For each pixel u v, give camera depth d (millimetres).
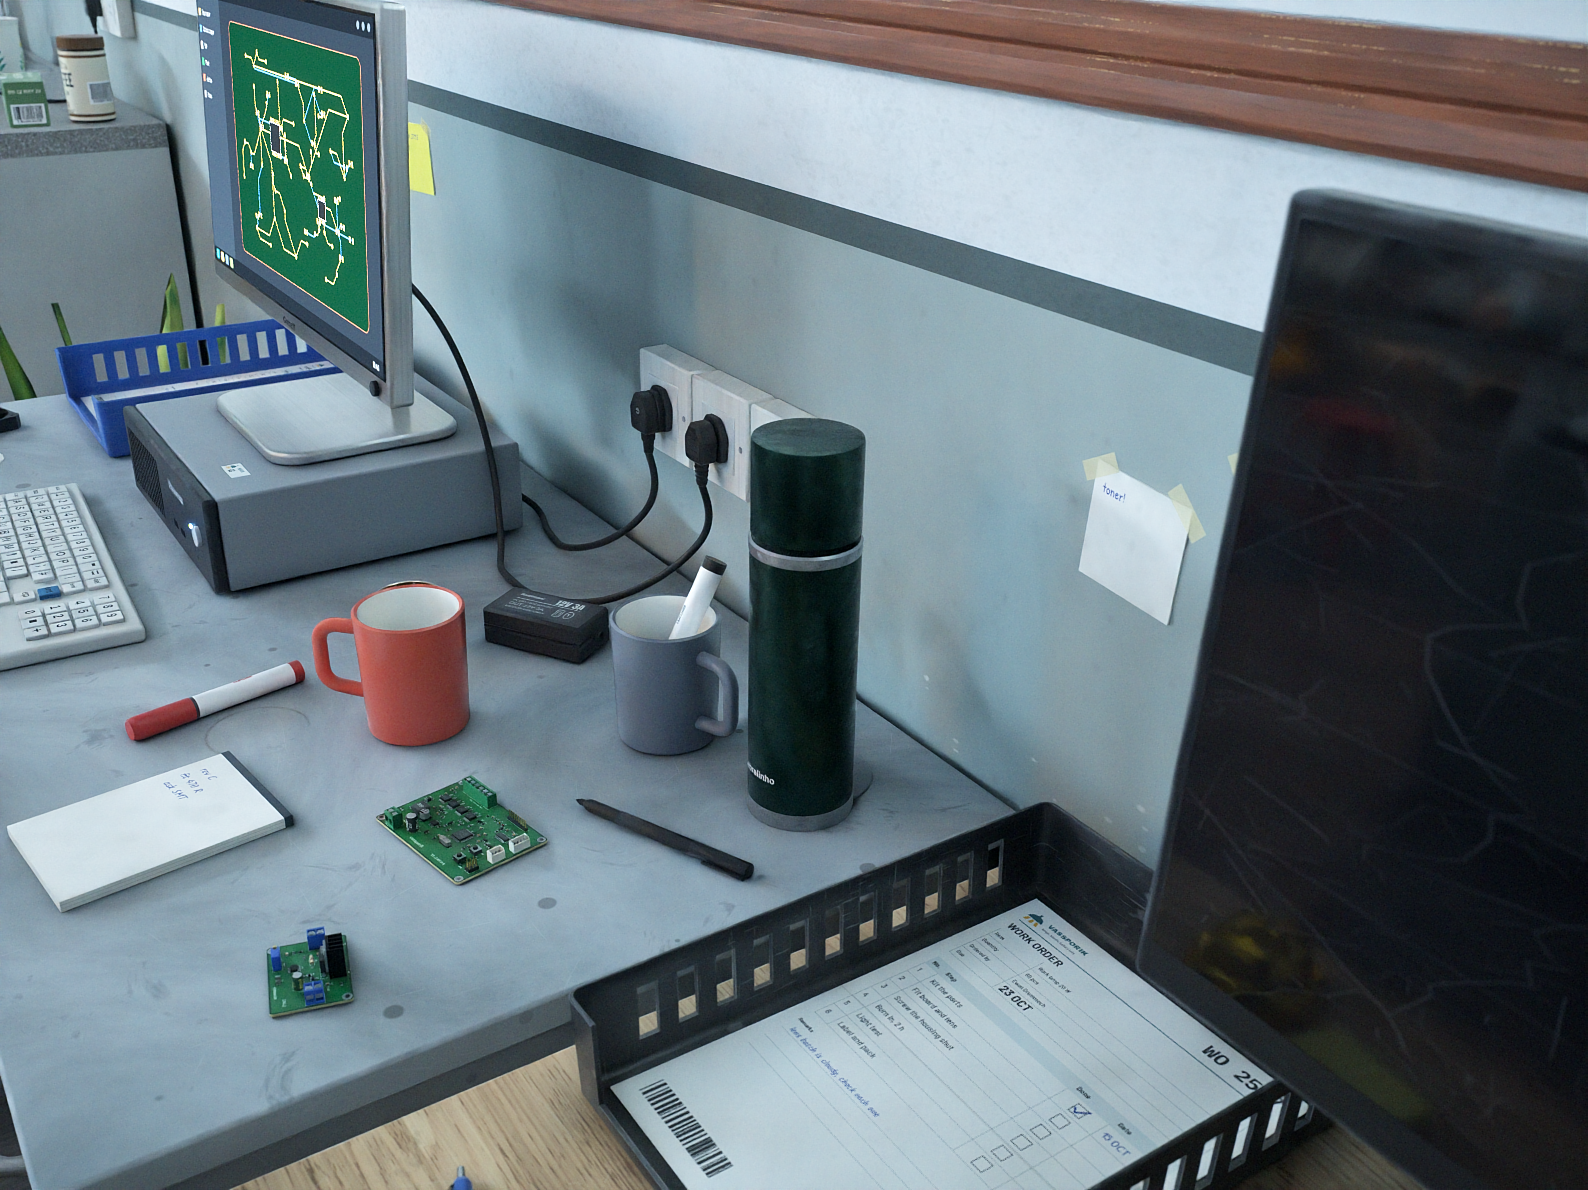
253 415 1434
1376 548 475
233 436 1415
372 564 1380
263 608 1294
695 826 1008
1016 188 917
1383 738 484
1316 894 516
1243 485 515
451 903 928
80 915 910
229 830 980
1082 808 997
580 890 942
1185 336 832
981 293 965
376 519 1361
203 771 1043
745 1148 747
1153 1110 775
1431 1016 486
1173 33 772
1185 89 771
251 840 983
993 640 1036
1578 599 423
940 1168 737
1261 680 521
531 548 1419
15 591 1281
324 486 1322
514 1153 747
